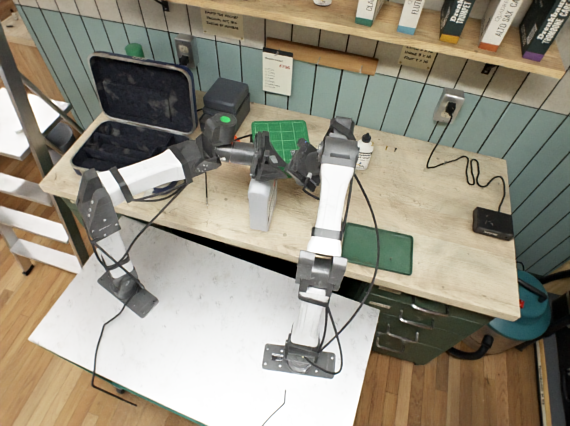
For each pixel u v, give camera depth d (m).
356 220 1.216
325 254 0.696
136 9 1.355
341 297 1.121
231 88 1.372
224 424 0.911
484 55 0.932
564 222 1.594
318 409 0.940
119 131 1.395
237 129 1.422
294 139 1.418
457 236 1.197
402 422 1.628
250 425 0.912
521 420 1.647
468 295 1.078
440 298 1.085
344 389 0.971
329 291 0.751
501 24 0.882
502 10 0.858
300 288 0.759
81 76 1.720
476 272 1.123
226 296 1.107
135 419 1.588
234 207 1.225
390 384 1.720
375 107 1.408
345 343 1.041
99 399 1.626
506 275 1.121
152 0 1.308
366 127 1.495
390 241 1.170
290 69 1.335
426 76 1.250
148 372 0.973
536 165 1.405
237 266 1.166
